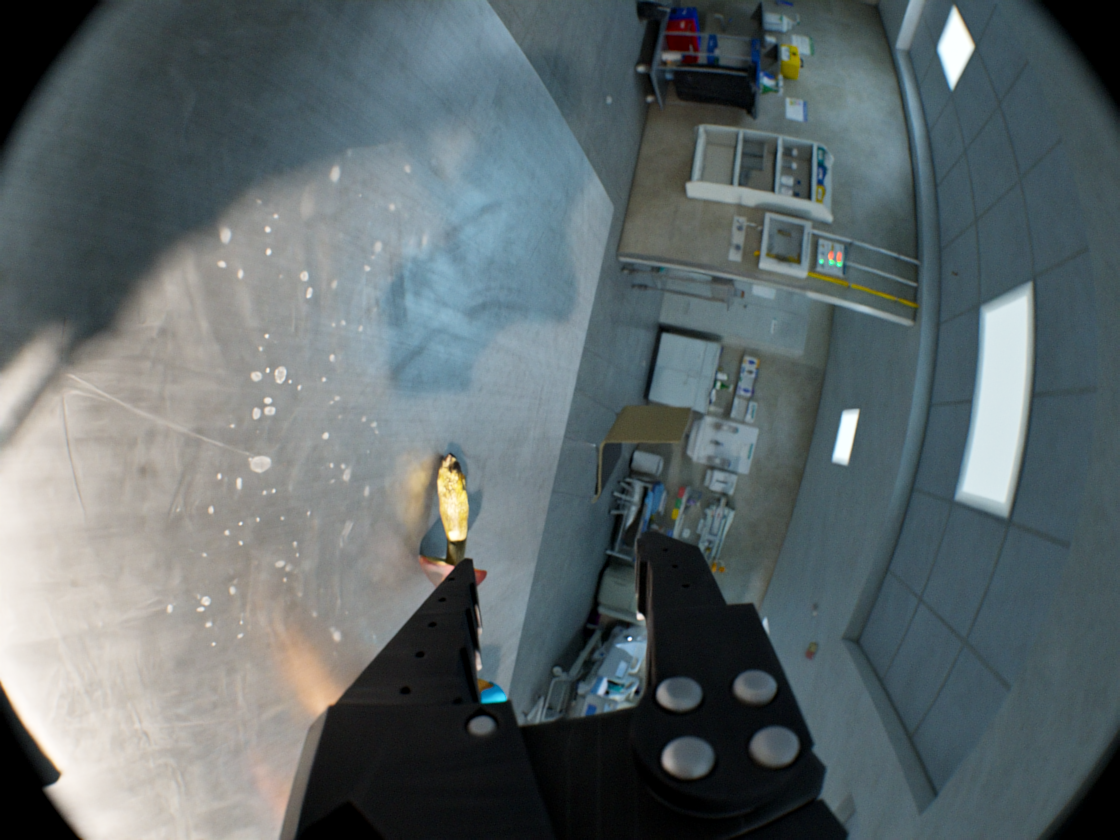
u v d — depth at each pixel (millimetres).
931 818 668
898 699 1551
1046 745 363
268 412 104
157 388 68
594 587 5604
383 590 173
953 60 1243
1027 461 1095
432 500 199
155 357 66
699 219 2886
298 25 61
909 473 2297
